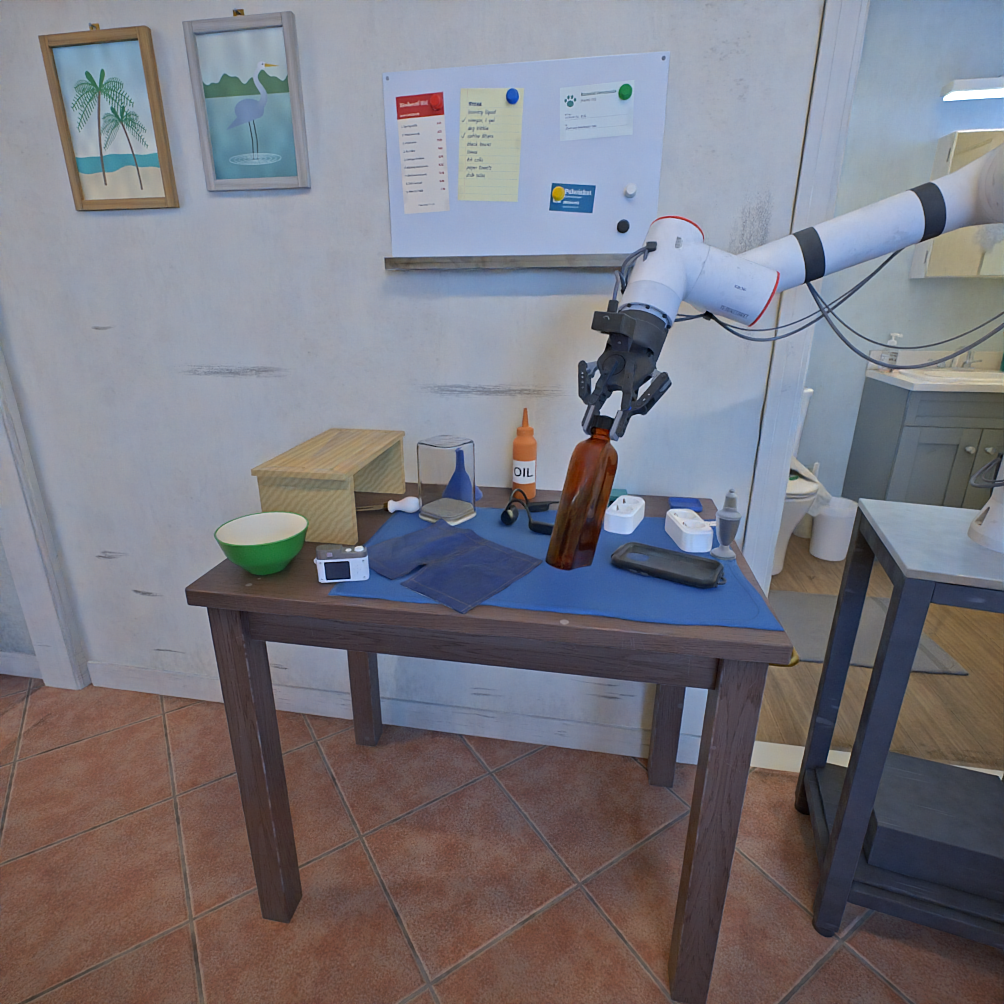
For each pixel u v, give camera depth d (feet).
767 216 3.696
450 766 5.080
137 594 5.695
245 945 3.697
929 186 2.652
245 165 4.175
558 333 4.167
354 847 4.344
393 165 3.992
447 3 3.656
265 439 4.885
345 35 3.819
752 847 4.314
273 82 3.964
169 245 4.502
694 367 4.067
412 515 3.947
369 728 5.240
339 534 3.502
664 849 4.305
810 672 6.287
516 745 5.309
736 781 2.818
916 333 8.850
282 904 3.764
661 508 4.063
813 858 4.225
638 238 3.852
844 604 3.984
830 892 3.596
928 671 6.253
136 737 5.445
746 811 4.613
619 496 4.059
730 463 4.231
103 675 6.086
